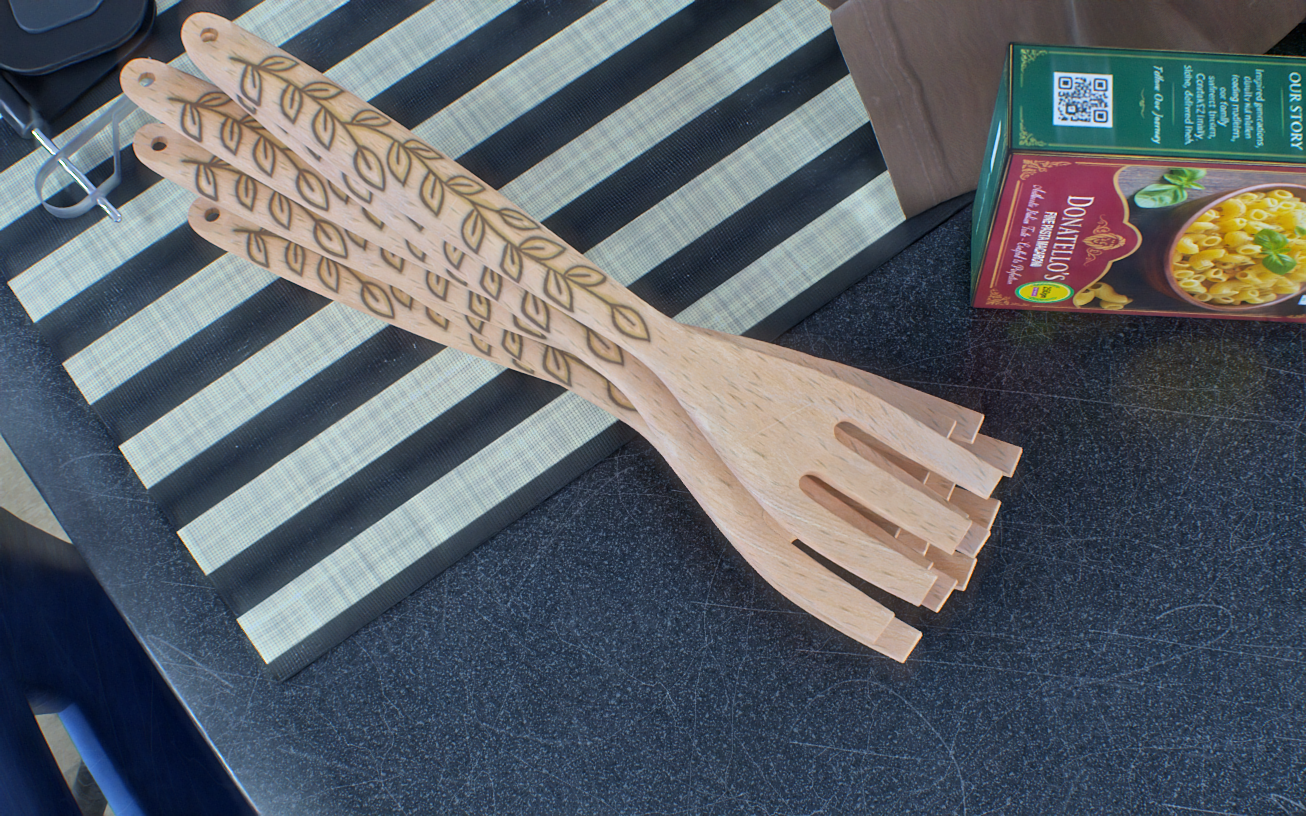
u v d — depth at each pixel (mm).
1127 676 852
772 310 894
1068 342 890
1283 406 880
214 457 882
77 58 922
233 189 860
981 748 845
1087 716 848
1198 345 888
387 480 878
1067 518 870
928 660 855
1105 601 860
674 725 851
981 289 877
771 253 901
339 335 895
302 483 878
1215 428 878
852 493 827
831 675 855
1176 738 845
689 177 911
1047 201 804
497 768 847
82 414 890
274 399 888
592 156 914
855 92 920
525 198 910
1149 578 862
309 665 860
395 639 862
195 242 908
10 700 958
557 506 875
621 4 933
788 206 906
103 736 1034
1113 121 774
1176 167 774
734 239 903
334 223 859
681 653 858
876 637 816
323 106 821
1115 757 843
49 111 922
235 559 870
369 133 822
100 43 921
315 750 851
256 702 856
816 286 896
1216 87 777
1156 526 868
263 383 890
